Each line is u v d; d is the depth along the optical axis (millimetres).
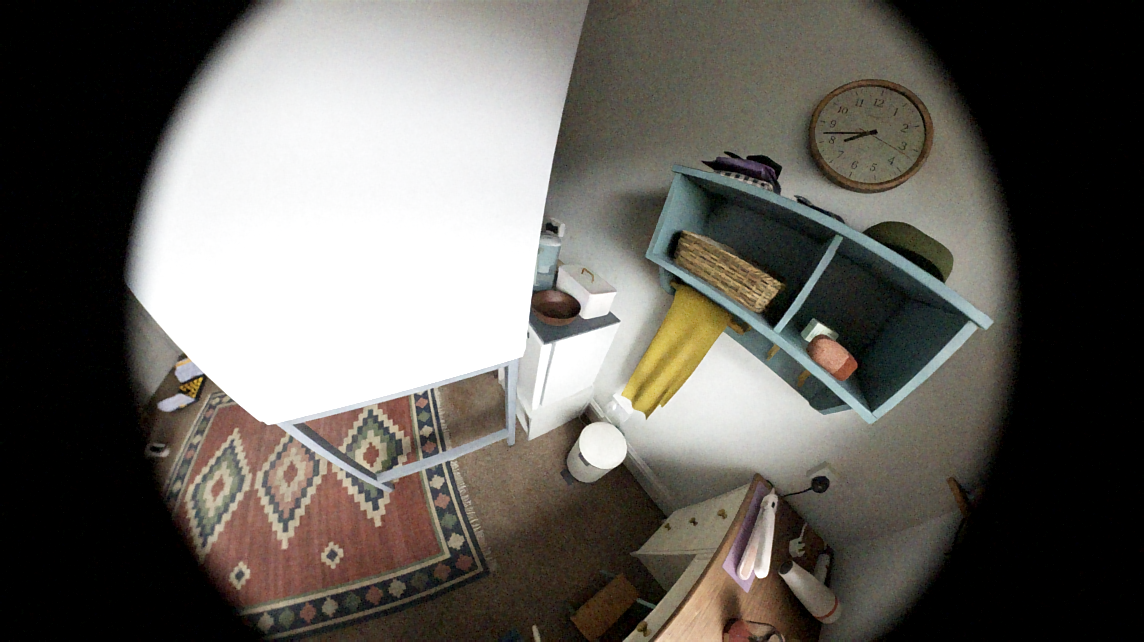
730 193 393
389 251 296
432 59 164
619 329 1070
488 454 1079
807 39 185
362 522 571
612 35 619
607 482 1081
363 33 97
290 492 483
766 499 428
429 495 801
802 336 353
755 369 569
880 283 253
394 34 117
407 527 643
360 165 199
